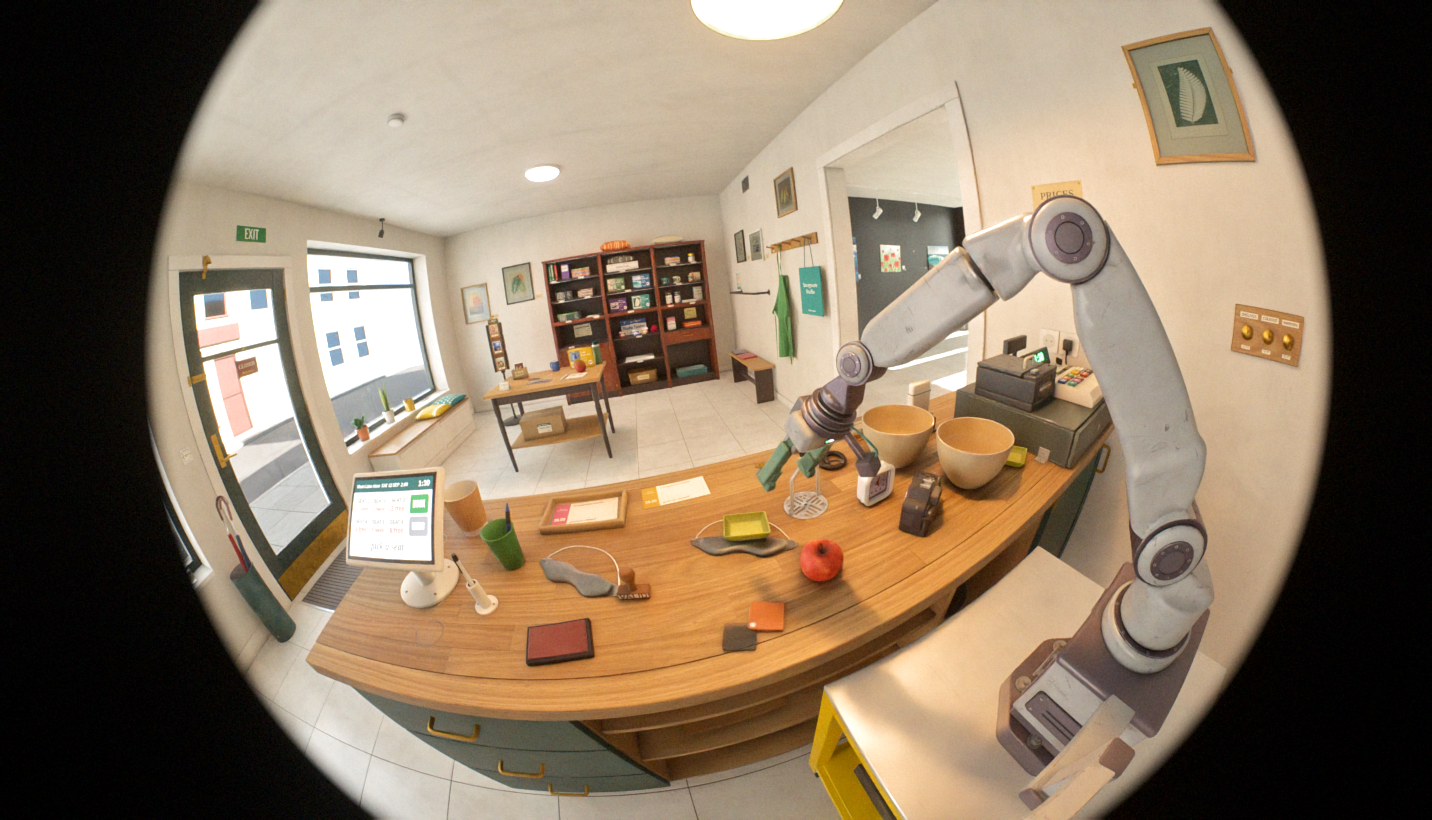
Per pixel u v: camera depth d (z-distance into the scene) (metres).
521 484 2.344
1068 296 0.828
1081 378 0.665
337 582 0.833
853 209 5.434
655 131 2.327
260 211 0.631
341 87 0.535
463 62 0.896
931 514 0.510
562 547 0.570
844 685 0.336
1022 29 0.598
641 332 4.672
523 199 3.210
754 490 0.750
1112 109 0.455
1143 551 0.118
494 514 0.658
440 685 0.208
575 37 1.042
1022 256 0.202
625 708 0.261
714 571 0.514
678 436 3.143
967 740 0.184
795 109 2.167
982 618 0.376
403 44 0.580
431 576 0.399
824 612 0.402
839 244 2.262
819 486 0.691
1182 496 0.099
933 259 6.147
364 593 0.302
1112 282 0.148
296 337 1.121
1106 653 0.115
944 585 0.394
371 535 0.325
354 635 0.203
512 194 2.946
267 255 0.778
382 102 0.819
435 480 0.429
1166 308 0.475
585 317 4.263
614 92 1.635
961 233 6.173
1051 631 0.285
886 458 0.725
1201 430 0.355
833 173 2.157
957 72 0.963
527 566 0.504
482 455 2.843
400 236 2.587
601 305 4.515
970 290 0.244
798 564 0.510
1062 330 0.872
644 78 1.550
